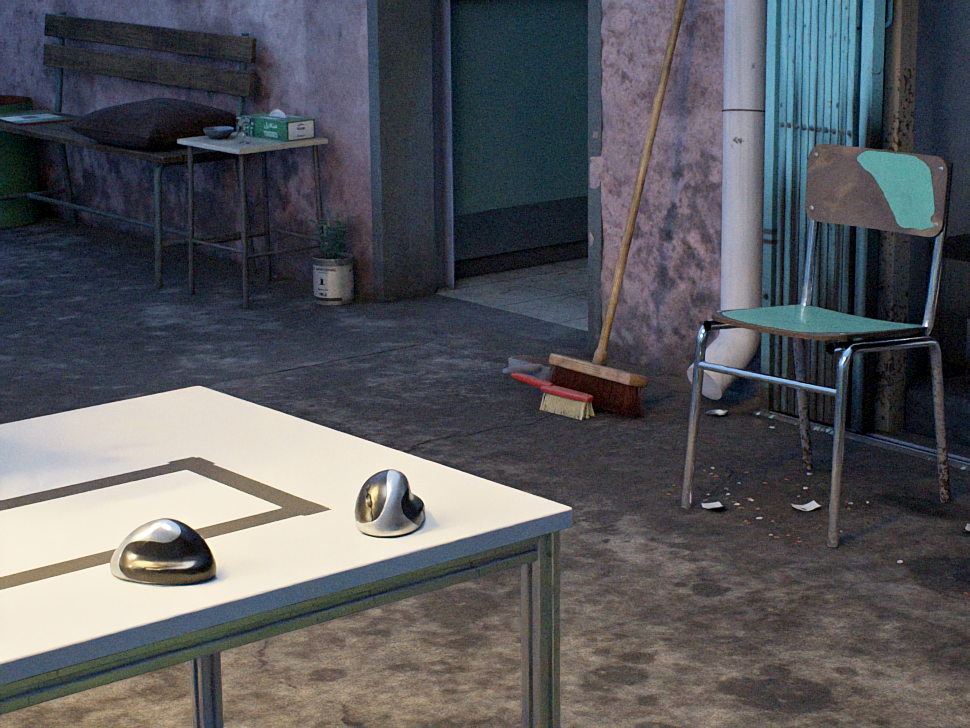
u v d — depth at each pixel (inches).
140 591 88.26
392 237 273.98
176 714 147.72
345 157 276.74
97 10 318.41
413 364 243.22
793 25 210.38
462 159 284.15
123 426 112.70
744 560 177.07
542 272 292.20
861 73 204.77
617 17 233.99
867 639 159.67
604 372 220.56
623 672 153.84
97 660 84.08
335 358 245.85
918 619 163.43
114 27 309.49
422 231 276.79
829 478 199.27
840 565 175.70
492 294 278.83
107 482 103.03
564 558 178.00
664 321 235.77
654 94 231.77
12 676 81.32
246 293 271.55
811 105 210.18
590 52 238.22
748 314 188.25
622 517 188.41
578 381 223.60
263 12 285.59
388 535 94.42
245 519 97.28
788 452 207.47
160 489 101.87
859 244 208.21
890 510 189.74
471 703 148.94
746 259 219.47
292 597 89.12
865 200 191.33
